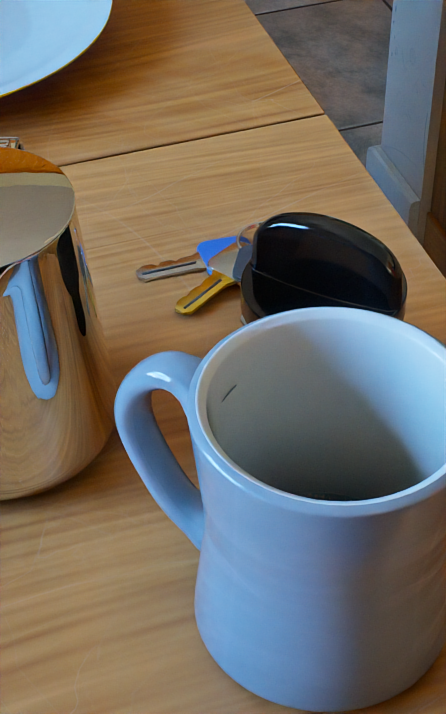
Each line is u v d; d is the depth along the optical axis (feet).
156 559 1.540
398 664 1.365
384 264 1.593
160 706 1.403
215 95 2.221
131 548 1.552
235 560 1.301
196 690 1.417
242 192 2.032
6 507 1.597
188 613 1.486
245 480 1.201
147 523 1.578
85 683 1.424
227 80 2.253
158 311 1.843
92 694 1.414
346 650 1.326
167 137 2.137
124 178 2.061
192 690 1.417
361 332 1.364
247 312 1.652
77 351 1.516
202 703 1.405
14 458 1.537
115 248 1.940
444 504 1.224
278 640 1.333
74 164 2.088
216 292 1.850
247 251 1.897
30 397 1.496
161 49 2.325
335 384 1.409
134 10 2.421
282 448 1.453
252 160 2.091
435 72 5.192
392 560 1.243
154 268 1.897
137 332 1.813
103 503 1.600
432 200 5.597
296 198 2.020
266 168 2.075
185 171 2.072
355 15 7.278
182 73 2.270
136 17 2.403
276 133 2.142
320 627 1.306
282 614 1.308
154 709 1.401
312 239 1.610
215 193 2.031
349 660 1.335
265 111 2.187
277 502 1.186
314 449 1.466
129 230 1.970
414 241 1.945
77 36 2.251
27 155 1.521
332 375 1.402
